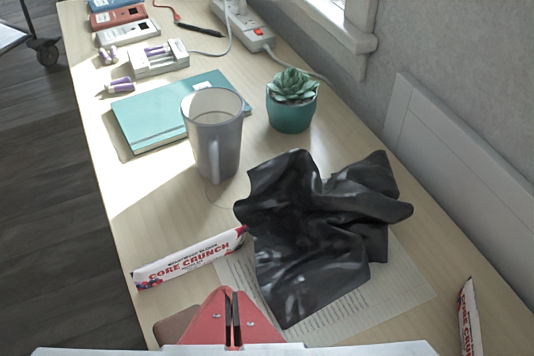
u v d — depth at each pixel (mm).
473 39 513
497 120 520
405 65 651
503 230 542
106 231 1485
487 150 535
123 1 1035
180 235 588
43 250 1423
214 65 864
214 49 905
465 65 540
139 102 762
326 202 543
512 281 550
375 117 773
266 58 882
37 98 1996
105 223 1508
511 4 444
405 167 706
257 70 853
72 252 1422
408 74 645
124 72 848
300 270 530
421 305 520
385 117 744
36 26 2491
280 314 502
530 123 474
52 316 1262
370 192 557
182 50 854
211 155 557
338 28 707
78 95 798
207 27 969
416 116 641
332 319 509
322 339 492
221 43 921
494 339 487
